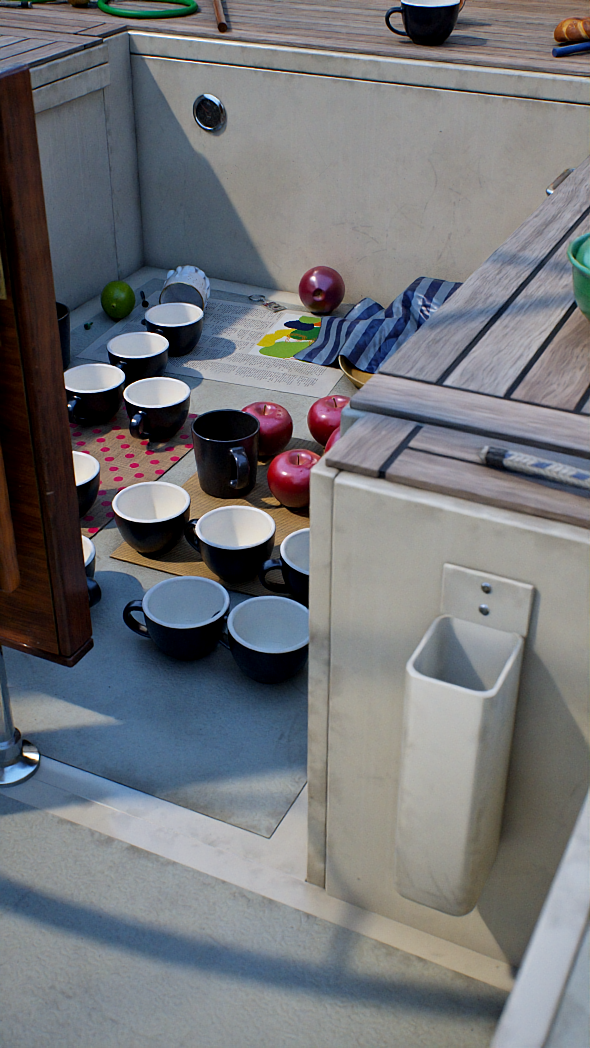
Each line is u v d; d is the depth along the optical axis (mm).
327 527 863
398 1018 952
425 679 785
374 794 967
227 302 2151
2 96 879
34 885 1062
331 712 944
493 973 988
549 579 796
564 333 1018
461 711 783
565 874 545
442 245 2025
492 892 963
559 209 1283
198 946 1008
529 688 847
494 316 1052
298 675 1298
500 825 905
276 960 997
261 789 1158
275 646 1321
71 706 1257
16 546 1108
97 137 2075
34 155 926
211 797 1149
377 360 1910
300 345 2000
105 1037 939
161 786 1161
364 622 884
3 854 1091
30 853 1092
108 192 2142
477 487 809
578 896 534
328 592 892
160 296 2045
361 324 1928
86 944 1010
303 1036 939
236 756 1195
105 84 2030
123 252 2230
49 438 1032
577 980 491
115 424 1767
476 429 883
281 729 1228
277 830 1116
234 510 1458
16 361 996
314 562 884
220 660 1319
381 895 1023
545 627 816
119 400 1750
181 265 2272
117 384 1733
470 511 800
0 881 1066
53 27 2074
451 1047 931
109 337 2026
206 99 2083
